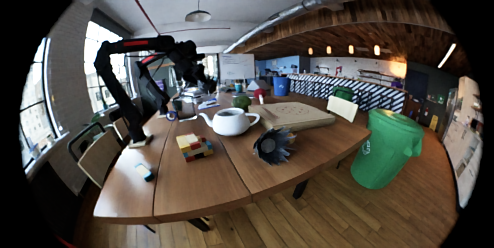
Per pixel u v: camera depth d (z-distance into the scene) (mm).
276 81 4816
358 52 3482
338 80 3831
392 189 670
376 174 709
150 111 3365
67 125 472
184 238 529
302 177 264
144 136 393
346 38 2400
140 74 534
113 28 925
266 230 634
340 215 641
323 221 633
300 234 572
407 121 509
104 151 419
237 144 379
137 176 230
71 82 453
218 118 396
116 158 1160
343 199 772
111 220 104
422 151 959
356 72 4849
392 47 1623
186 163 295
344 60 5175
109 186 174
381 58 3098
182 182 234
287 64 8101
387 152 612
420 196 392
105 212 105
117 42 186
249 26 3281
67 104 453
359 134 398
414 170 730
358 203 689
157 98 637
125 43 212
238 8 2162
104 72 203
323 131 437
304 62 7247
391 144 569
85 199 436
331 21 1781
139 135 368
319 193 885
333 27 1917
